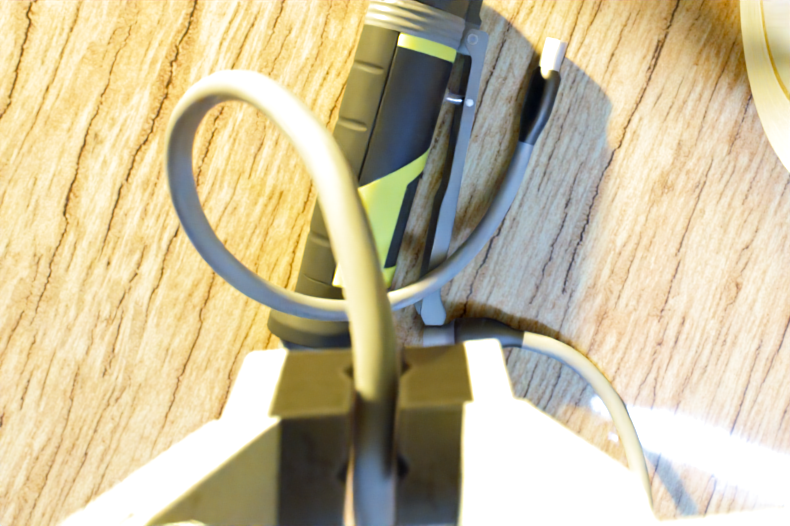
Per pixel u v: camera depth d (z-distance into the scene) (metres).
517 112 0.235
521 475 0.081
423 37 0.209
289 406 0.085
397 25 0.206
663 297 0.236
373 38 0.207
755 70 0.228
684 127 0.239
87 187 0.222
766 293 0.239
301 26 0.230
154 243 0.223
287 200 0.227
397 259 0.229
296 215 0.227
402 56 0.206
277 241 0.226
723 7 0.242
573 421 0.232
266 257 0.226
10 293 0.219
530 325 0.232
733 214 0.240
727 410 0.237
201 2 0.228
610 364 0.234
